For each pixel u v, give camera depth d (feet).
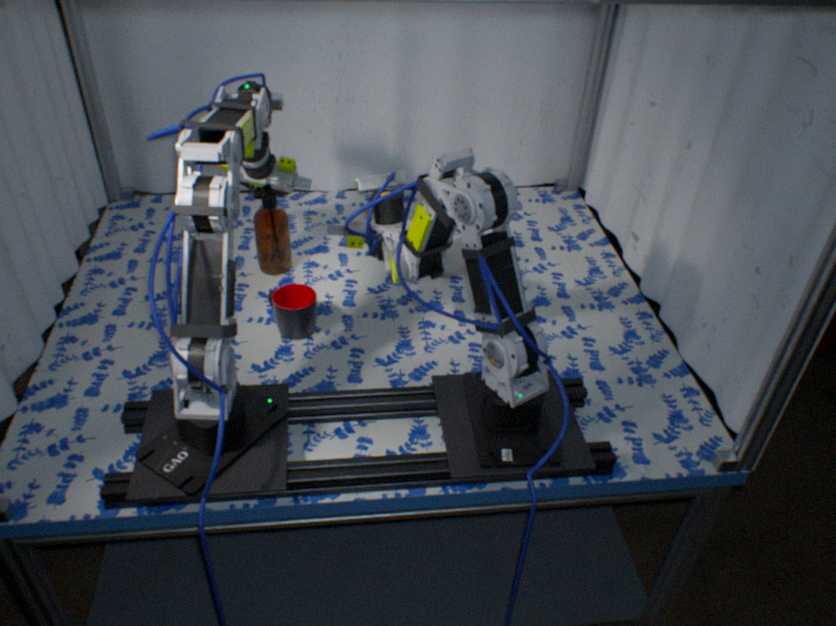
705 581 6.124
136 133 5.695
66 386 4.164
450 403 3.968
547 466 3.638
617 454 3.923
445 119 5.926
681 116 4.556
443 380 4.113
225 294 3.417
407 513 3.787
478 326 3.607
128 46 5.272
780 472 7.123
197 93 5.556
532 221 5.896
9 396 3.923
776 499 6.854
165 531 3.640
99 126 5.481
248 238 5.513
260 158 4.284
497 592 5.138
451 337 4.664
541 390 3.683
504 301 3.301
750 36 3.773
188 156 3.252
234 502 3.569
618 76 5.457
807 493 6.926
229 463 3.545
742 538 6.486
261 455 3.619
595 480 3.773
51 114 4.779
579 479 3.774
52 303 4.729
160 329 3.068
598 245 5.641
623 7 5.372
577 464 3.657
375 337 4.632
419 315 4.835
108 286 4.951
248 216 5.774
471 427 3.831
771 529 6.577
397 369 4.398
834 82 3.201
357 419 4.025
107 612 4.898
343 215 5.848
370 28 5.422
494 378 3.650
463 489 3.691
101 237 5.440
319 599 5.040
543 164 6.309
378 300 4.950
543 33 5.583
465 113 5.932
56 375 4.233
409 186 3.613
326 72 5.543
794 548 6.423
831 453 7.352
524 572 5.275
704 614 5.882
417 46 5.554
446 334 4.686
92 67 5.269
